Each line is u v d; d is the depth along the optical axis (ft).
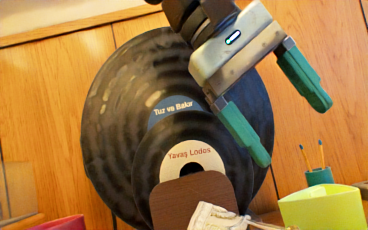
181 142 1.473
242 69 1.060
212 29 1.048
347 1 2.111
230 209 1.390
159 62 1.613
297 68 1.106
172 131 1.479
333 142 2.015
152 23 2.089
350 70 2.064
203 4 0.827
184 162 1.464
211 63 1.052
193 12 1.049
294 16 2.099
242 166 1.464
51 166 1.988
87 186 1.977
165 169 1.460
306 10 2.104
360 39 2.085
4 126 2.012
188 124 1.483
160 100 1.593
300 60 1.106
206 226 0.895
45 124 2.015
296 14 2.101
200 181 1.402
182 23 1.128
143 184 1.453
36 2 2.173
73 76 2.048
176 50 1.621
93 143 1.569
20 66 2.053
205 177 1.404
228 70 1.056
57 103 2.030
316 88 1.103
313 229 1.314
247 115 1.588
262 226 0.952
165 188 1.398
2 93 2.034
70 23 2.064
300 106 2.038
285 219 1.381
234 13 1.062
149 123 1.580
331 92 2.048
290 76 1.176
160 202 1.391
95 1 2.177
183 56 1.618
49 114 2.022
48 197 1.969
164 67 1.611
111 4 2.175
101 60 2.061
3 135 2.007
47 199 1.968
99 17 2.070
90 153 1.564
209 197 1.395
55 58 2.060
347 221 1.264
